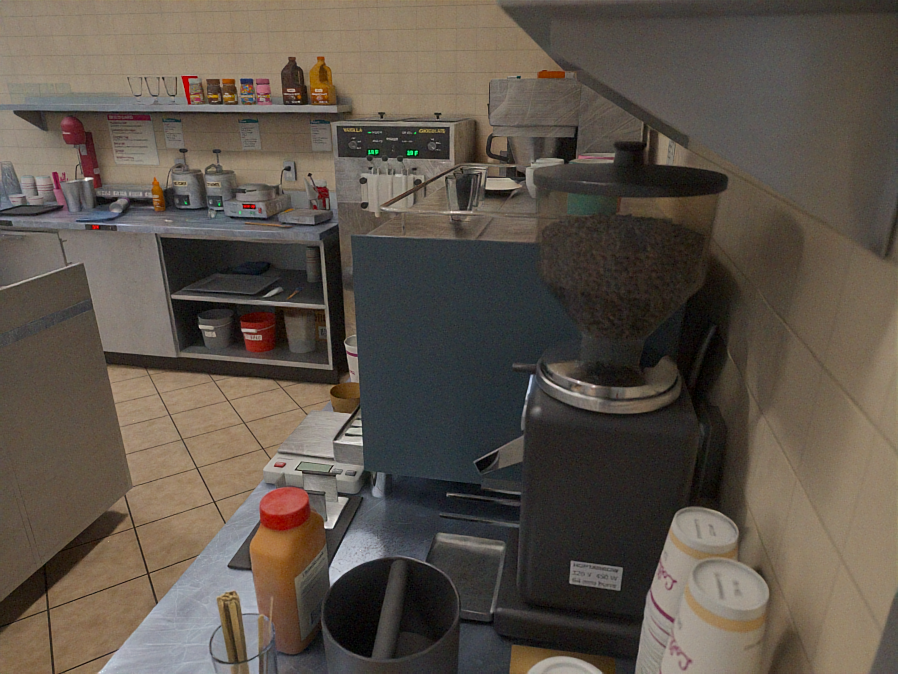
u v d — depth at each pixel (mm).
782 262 661
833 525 491
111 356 3871
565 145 2245
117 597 2086
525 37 3335
